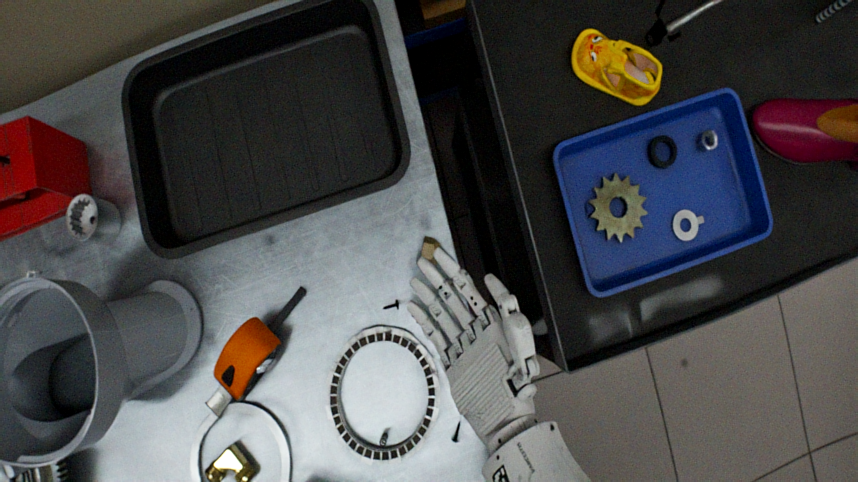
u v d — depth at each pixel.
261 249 0.613
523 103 0.714
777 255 0.696
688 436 1.470
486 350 0.500
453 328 0.541
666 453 1.467
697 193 0.702
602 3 0.725
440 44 1.393
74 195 0.578
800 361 1.485
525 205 0.702
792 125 0.668
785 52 0.720
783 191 0.703
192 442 0.596
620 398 1.480
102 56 0.636
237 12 0.663
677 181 0.703
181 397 0.600
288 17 0.588
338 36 0.630
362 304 0.608
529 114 0.712
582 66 0.699
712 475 1.461
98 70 0.660
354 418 0.598
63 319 0.555
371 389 0.600
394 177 0.569
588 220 0.700
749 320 1.496
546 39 0.721
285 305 0.608
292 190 0.615
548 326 0.680
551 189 0.704
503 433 0.463
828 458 1.460
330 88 0.625
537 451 0.438
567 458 0.459
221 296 0.609
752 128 0.700
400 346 0.604
